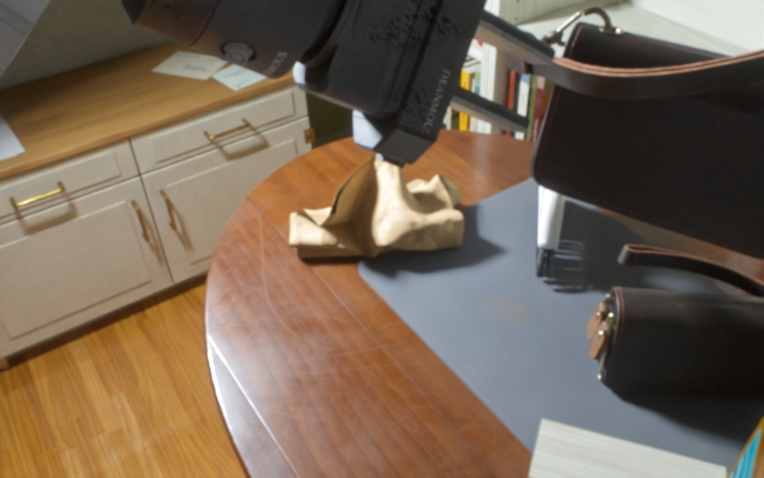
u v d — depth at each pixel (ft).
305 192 3.293
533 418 2.286
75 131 5.179
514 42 1.208
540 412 2.303
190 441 5.188
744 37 3.798
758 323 2.104
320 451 2.235
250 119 5.737
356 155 3.515
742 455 1.919
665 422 2.256
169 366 5.738
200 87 5.628
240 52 0.991
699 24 3.993
